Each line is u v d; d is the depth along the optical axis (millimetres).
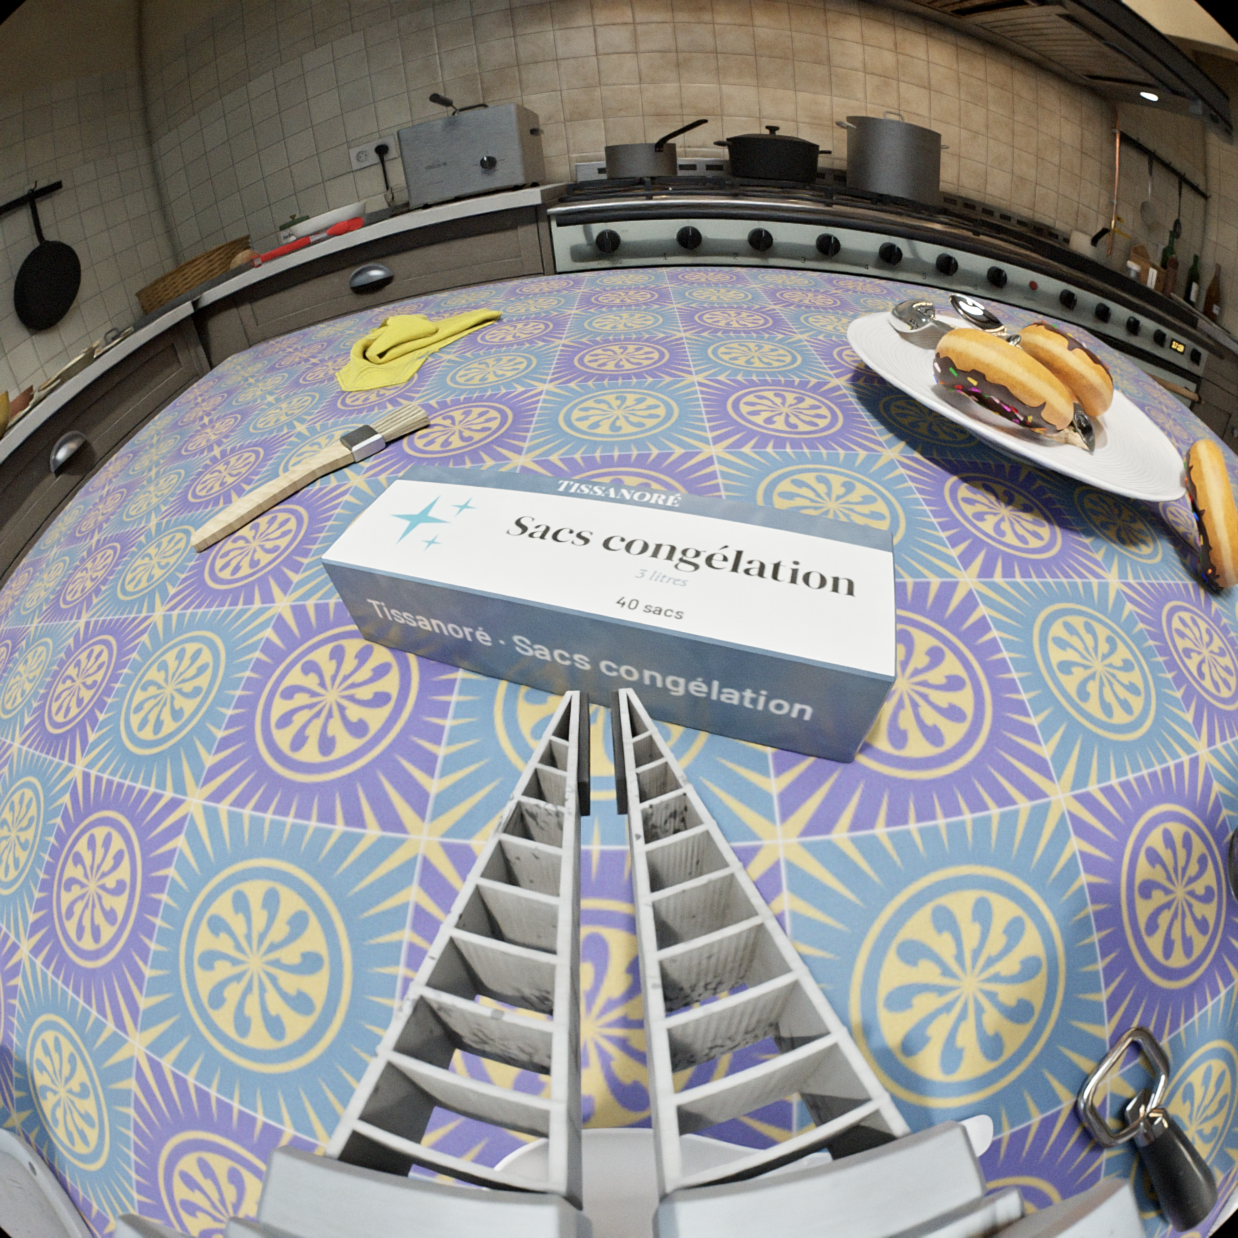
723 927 75
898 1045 108
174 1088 93
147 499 397
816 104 933
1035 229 1018
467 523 201
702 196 822
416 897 155
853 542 176
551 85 951
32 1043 76
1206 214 581
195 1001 120
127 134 652
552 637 178
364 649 231
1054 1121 69
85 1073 80
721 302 559
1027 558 235
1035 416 231
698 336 469
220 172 983
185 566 300
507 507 205
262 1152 85
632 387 390
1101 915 114
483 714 203
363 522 211
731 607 160
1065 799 148
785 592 163
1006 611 212
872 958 128
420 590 186
